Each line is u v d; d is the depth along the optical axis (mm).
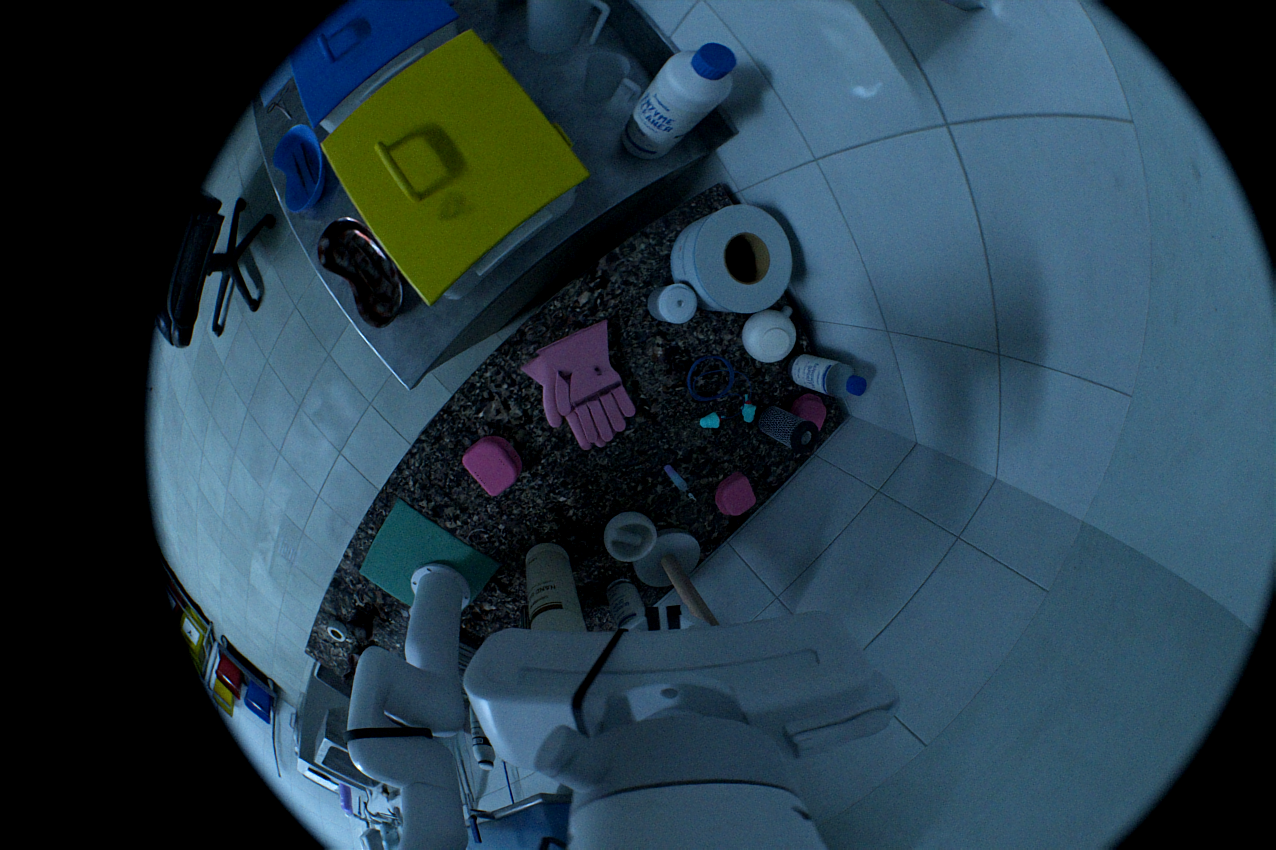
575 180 303
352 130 125
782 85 289
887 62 183
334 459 875
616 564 670
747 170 473
